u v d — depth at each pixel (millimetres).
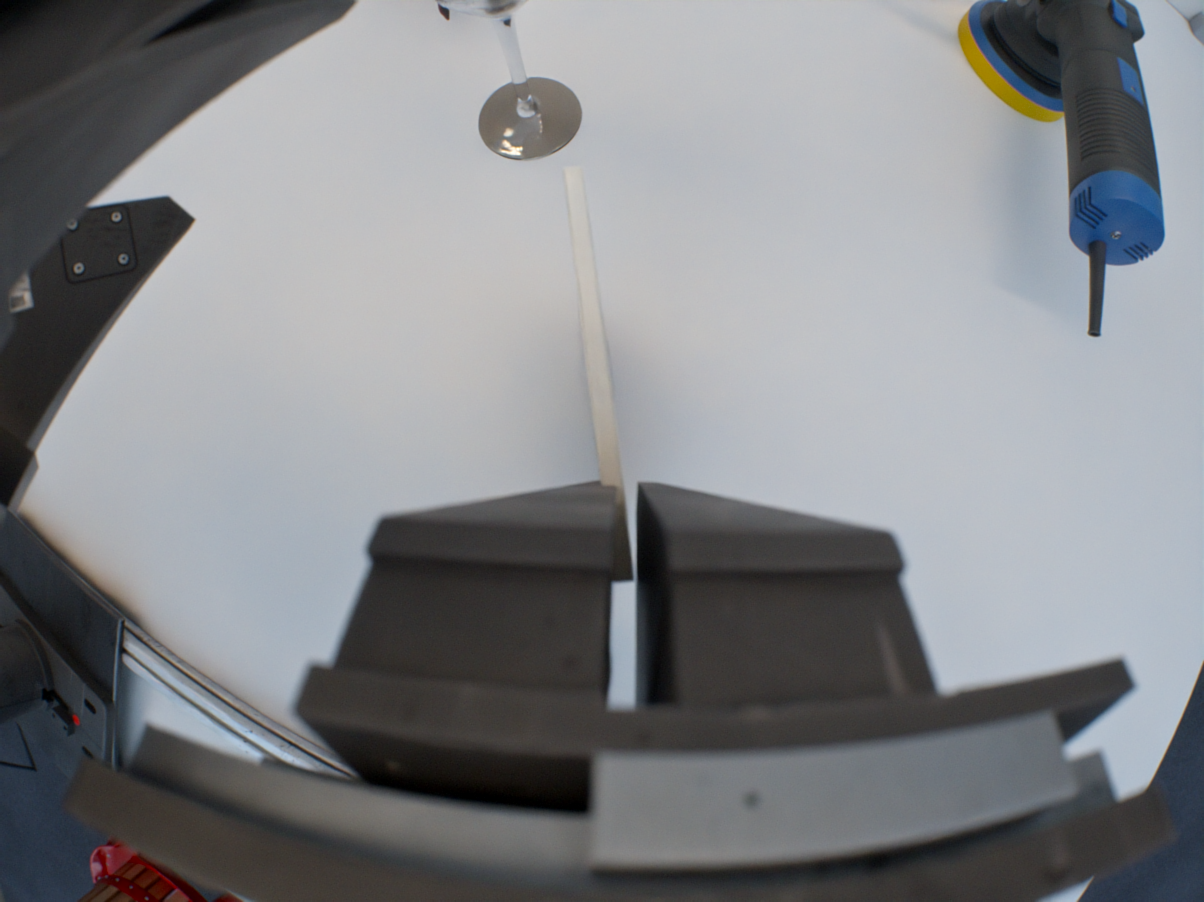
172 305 277
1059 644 250
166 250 108
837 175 260
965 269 256
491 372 267
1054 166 253
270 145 276
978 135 256
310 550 270
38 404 80
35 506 283
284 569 271
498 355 267
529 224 267
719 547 53
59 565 253
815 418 259
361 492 269
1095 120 156
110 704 246
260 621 271
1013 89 240
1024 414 253
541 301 266
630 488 263
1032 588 251
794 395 260
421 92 272
